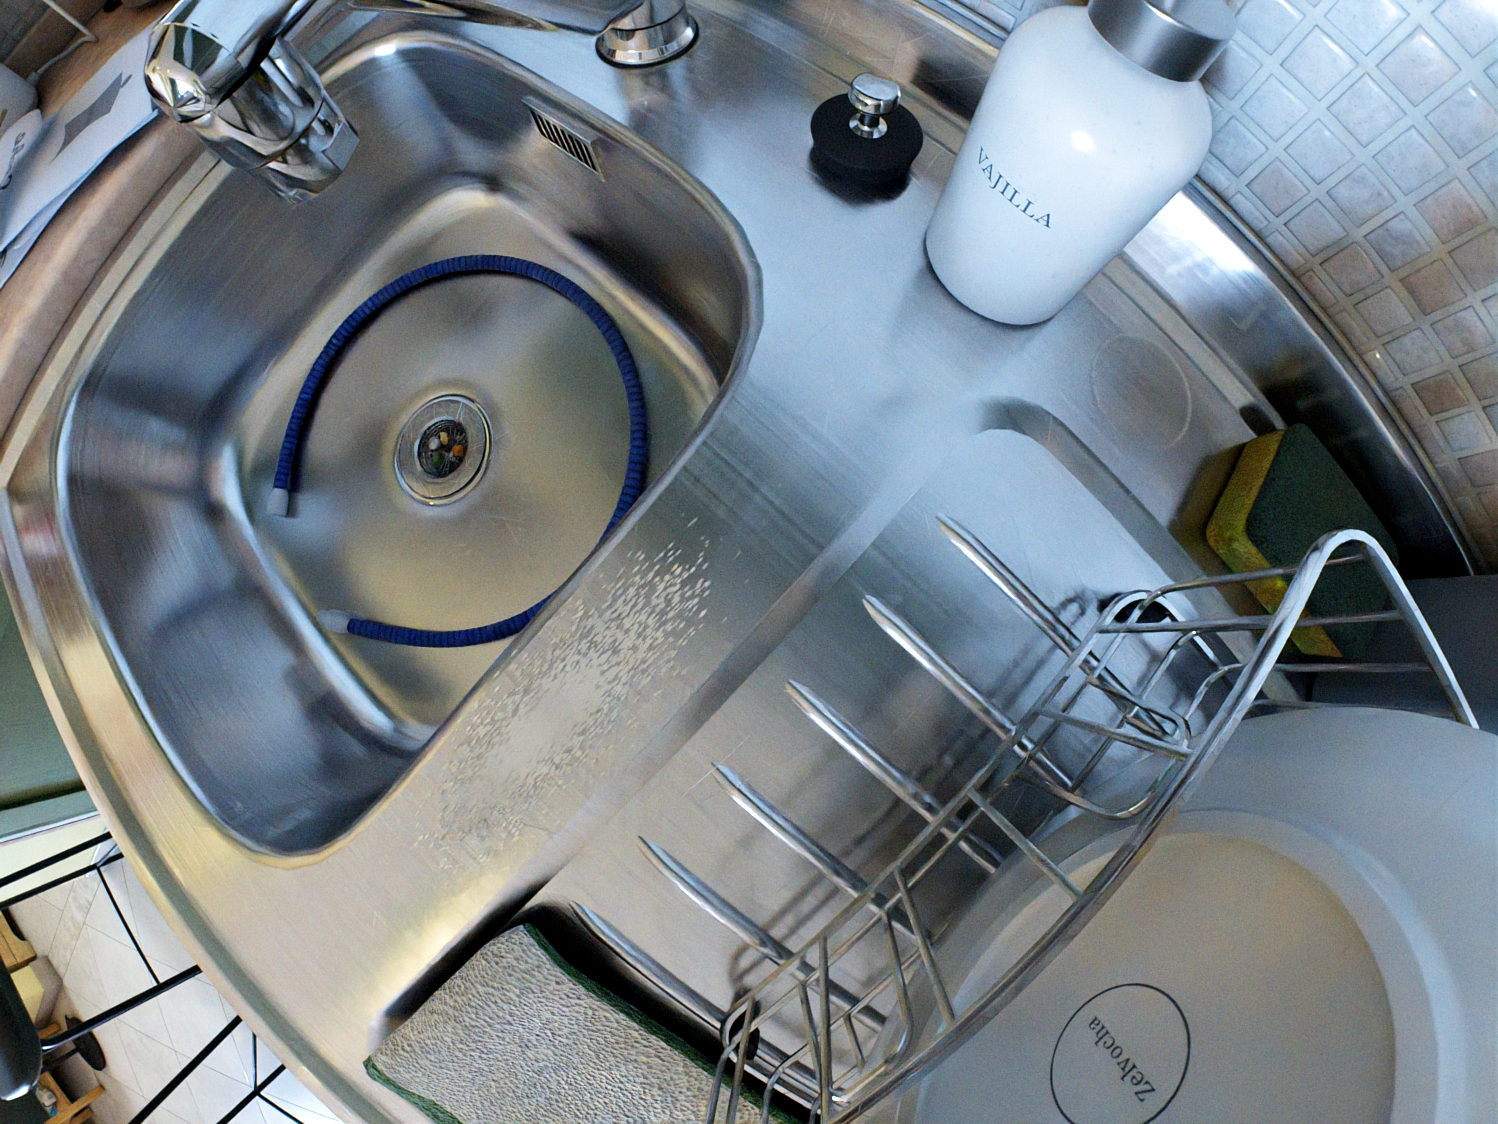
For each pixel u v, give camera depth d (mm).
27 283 179
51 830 629
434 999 167
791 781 193
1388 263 118
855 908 167
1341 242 129
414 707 344
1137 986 79
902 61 201
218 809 189
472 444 368
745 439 201
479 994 163
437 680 348
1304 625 125
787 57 223
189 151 217
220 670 255
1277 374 182
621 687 191
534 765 188
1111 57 98
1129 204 124
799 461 200
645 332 372
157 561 259
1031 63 109
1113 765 193
